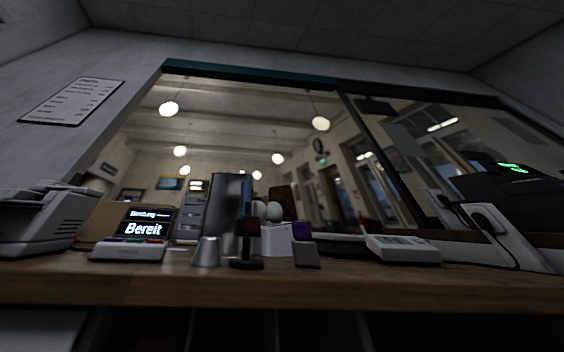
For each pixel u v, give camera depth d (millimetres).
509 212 624
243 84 3747
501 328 563
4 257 351
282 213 746
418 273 427
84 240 648
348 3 1661
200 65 1619
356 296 327
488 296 350
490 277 425
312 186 5395
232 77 1640
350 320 336
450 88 1894
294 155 6666
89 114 1020
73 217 476
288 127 4804
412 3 1636
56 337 266
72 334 269
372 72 1963
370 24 1820
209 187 644
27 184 718
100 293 293
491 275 448
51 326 272
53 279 298
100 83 1240
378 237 577
